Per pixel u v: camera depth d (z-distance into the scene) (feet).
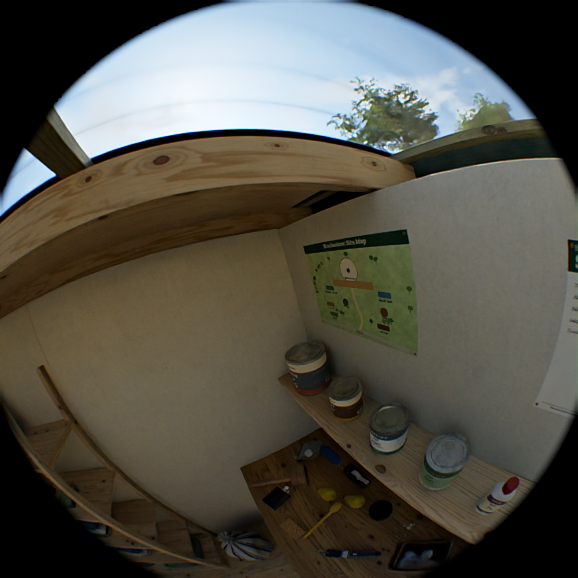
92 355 1.870
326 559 1.098
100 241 1.544
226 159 0.820
